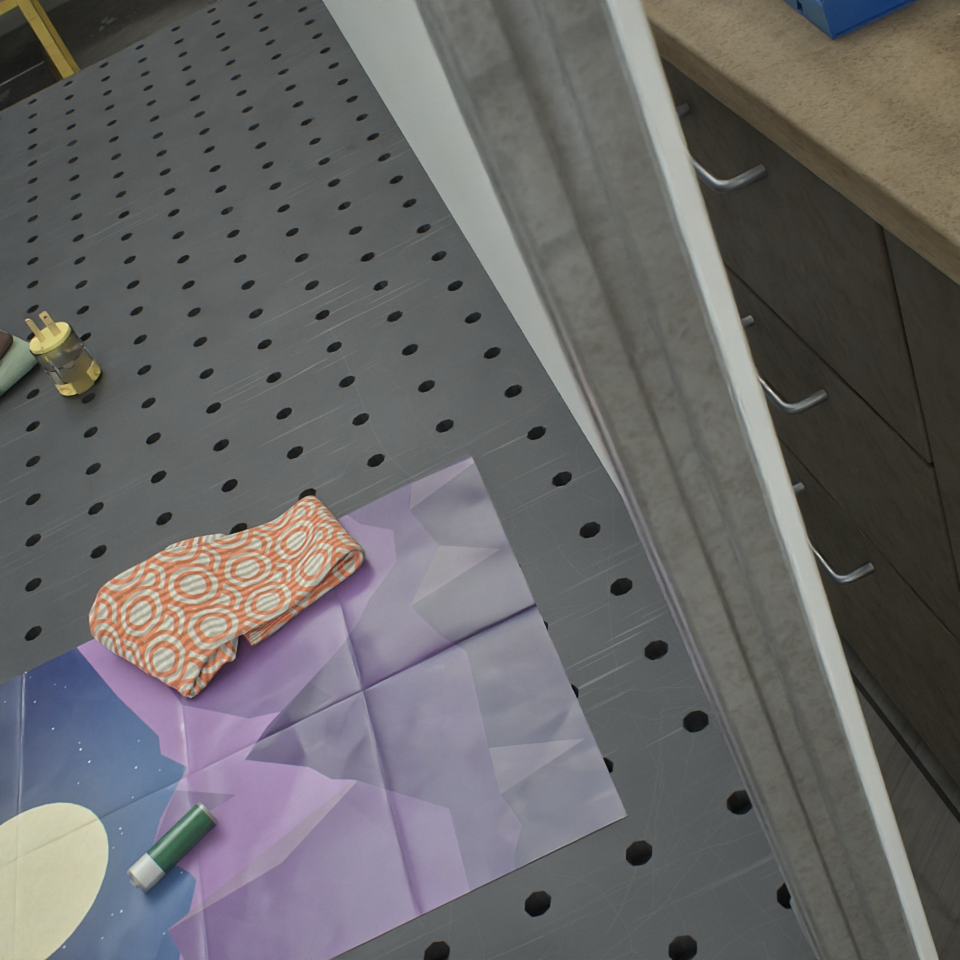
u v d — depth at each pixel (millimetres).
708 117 1087
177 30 1680
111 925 680
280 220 1188
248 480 918
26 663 863
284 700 751
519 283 752
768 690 375
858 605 1426
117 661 830
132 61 1657
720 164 1119
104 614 812
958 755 1331
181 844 687
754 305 1234
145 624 796
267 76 1451
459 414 883
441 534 803
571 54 250
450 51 245
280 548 832
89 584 899
